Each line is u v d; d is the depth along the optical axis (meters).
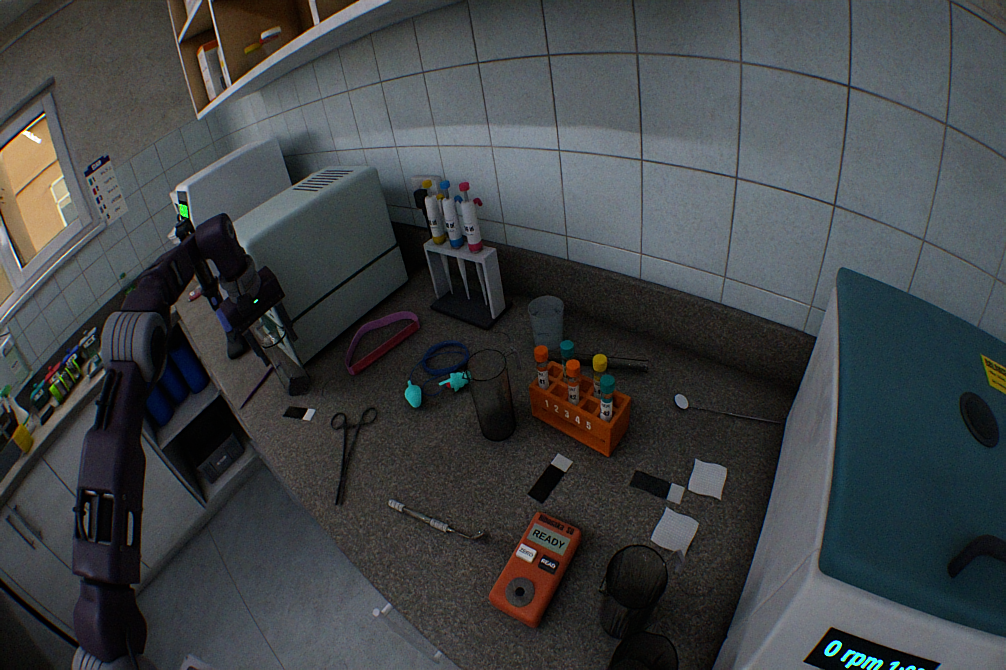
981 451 0.149
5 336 0.896
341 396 0.756
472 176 0.816
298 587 1.367
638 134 0.548
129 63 1.120
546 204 0.737
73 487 0.982
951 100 0.195
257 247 0.683
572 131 0.617
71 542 0.961
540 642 0.395
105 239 1.310
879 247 0.370
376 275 0.931
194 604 1.296
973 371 0.199
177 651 1.116
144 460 0.309
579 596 0.427
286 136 1.233
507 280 0.895
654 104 0.505
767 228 0.487
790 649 0.194
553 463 0.572
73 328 1.247
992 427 0.152
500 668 0.379
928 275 0.322
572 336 0.766
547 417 0.629
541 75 0.590
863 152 0.331
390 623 0.560
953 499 0.143
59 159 1.014
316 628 1.237
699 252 0.586
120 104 1.165
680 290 0.647
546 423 0.629
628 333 0.744
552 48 0.550
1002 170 0.164
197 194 0.947
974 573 0.099
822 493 0.226
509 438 0.620
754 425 0.538
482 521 0.525
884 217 0.347
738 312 0.579
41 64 0.709
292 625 1.246
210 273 0.858
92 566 0.202
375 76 0.818
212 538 1.560
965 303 0.282
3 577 0.598
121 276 1.359
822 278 0.458
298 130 1.160
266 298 0.639
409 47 0.714
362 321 0.934
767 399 0.565
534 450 0.596
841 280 0.345
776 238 0.484
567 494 0.532
